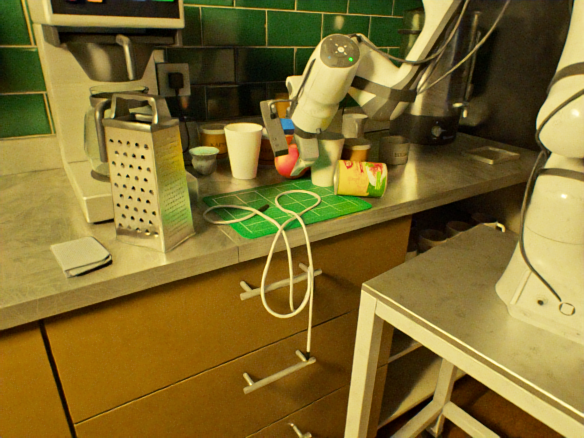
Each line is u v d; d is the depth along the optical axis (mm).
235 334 791
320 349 954
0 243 682
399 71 736
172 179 656
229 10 1132
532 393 573
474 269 844
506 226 1449
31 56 933
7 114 949
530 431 1423
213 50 1149
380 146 1156
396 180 1029
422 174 1079
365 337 818
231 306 759
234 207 834
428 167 1136
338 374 1032
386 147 1135
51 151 1012
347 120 1231
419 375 1484
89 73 729
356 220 839
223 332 772
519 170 1137
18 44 913
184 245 695
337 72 692
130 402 716
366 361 835
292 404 974
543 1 1282
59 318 592
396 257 981
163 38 715
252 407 899
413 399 1386
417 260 870
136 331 669
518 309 709
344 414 1120
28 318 556
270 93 1293
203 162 990
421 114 1317
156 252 671
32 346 585
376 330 812
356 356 856
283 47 1262
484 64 1485
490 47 1453
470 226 1296
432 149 1311
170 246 678
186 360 749
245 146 954
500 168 1148
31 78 948
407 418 1456
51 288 573
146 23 670
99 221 766
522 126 1417
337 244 852
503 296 746
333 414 1090
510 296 726
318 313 902
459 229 1327
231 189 939
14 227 736
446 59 1240
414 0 1464
